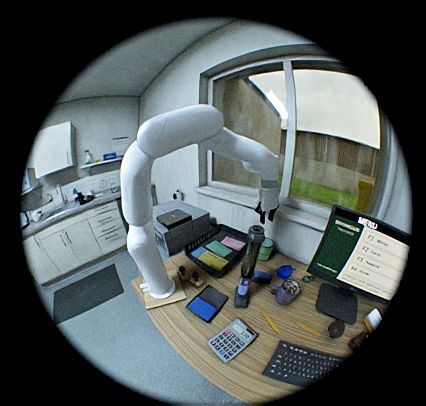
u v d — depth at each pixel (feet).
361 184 4.251
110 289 3.213
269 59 1.193
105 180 4.896
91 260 3.696
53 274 2.011
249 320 1.167
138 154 0.856
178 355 1.820
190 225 2.504
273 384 0.381
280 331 0.965
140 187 0.879
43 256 1.681
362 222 0.783
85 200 3.541
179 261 2.098
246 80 6.128
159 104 3.456
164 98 3.165
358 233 0.830
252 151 1.075
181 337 0.954
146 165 0.893
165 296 1.386
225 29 0.890
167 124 0.616
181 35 1.087
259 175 11.028
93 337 1.376
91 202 3.369
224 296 1.502
